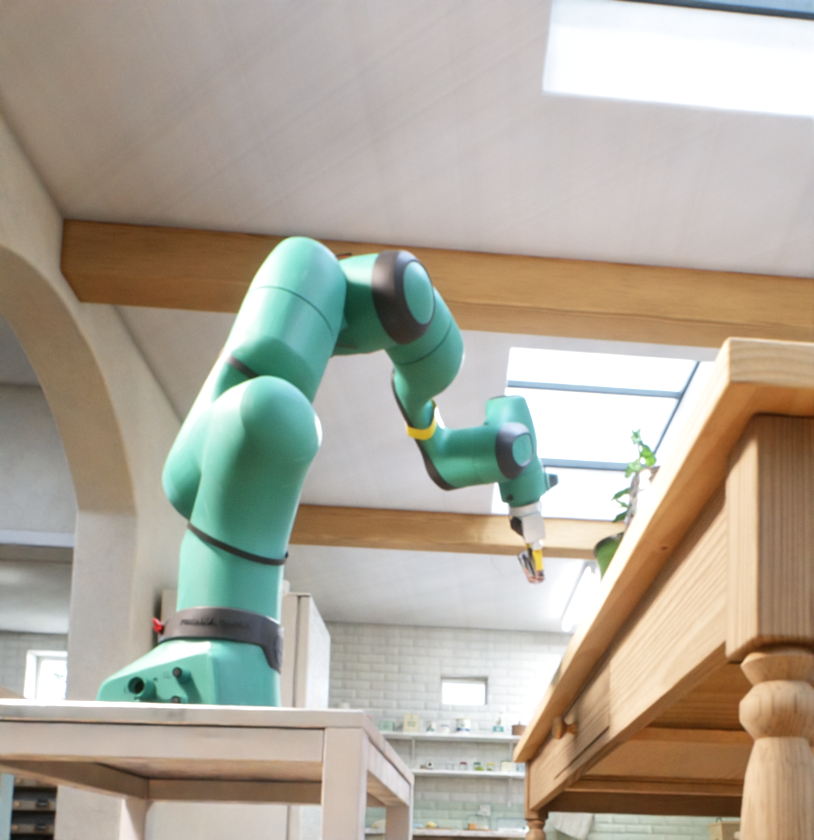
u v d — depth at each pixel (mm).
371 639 6985
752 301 2900
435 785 6928
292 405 871
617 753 1196
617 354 3372
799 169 2486
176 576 3946
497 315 2889
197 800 1117
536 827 1875
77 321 2867
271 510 910
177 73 2232
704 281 2892
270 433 861
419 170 2520
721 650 576
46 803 6161
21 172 2470
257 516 904
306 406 888
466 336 3282
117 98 2308
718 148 2422
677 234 2744
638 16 2304
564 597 6245
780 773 479
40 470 3997
